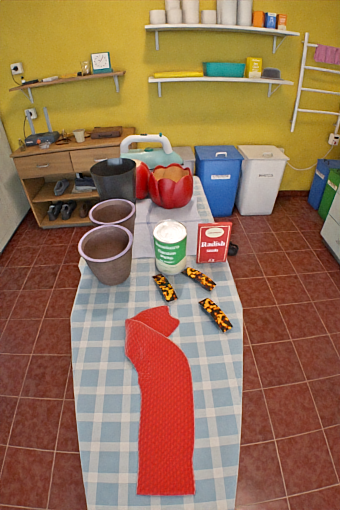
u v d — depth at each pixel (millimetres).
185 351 448
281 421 1040
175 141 2182
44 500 814
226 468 301
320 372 1197
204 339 464
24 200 2365
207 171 2005
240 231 2150
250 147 2132
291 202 2496
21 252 2063
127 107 1970
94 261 493
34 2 1382
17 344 1407
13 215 2162
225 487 281
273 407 1095
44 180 2337
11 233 2121
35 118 1969
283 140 2184
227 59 1735
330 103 1932
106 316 512
